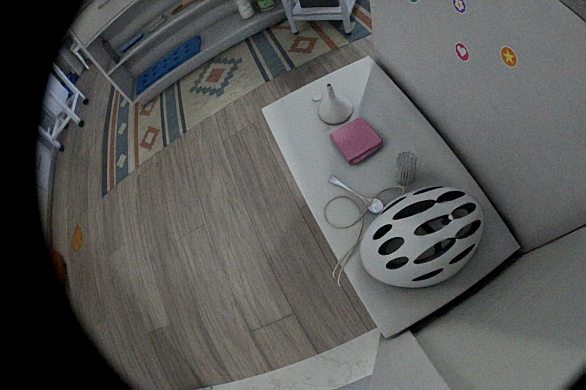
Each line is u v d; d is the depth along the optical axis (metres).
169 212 1.121
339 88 0.694
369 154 0.607
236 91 1.365
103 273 1.011
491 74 0.367
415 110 0.641
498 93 0.375
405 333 0.447
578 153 0.268
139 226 1.108
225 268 0.988
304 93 0.701
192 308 0.922
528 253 0.476
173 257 1.025
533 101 0.311
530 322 0.178
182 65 1.402
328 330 0.857
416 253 0.399
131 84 1.394
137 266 1.018
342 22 1.501
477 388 0.129
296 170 0.611
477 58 0.376
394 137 0.617
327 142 0.632
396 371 0.237
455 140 0.581
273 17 1.541
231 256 1.007
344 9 1.278
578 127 0.251
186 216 1.102
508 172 0.447
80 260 1.055
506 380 0.115
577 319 0.117
